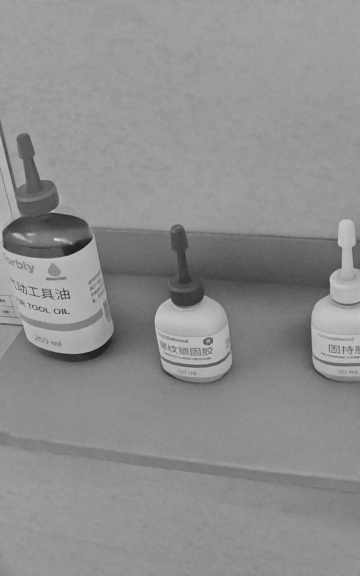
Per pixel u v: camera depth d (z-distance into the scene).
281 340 0.600
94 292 0.581
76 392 0.581
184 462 0.516
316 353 0.549
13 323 0.778
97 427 0.548
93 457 0.539
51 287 0.569
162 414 0.551
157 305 0.656
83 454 0.541
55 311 0.580
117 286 0.686
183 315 0.546
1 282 0.754
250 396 0.555
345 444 0.506
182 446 0.524
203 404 0.554
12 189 0.691
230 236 0.650
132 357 0.606
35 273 0.566
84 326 0.586
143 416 0.552
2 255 0.735
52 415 0.564
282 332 0.608
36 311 0.588
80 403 0.571
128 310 0.656
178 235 0.522
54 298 0.573
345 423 0.522
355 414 0.527
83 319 0.583
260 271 0.660
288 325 0.614
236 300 0.648
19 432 0.553
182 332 0.548
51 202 0.554
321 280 0.648
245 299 0.648
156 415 0.551
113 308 0.661
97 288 0.583
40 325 0.595
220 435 0.528
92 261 0.572
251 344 0.601
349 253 0.512
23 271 0.572
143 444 0.530
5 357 0.625
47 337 0.598
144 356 0.605
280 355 0.586
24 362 0.617
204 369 0.561
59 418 0.560
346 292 0.518
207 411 0.548
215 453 0.515
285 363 0.578
